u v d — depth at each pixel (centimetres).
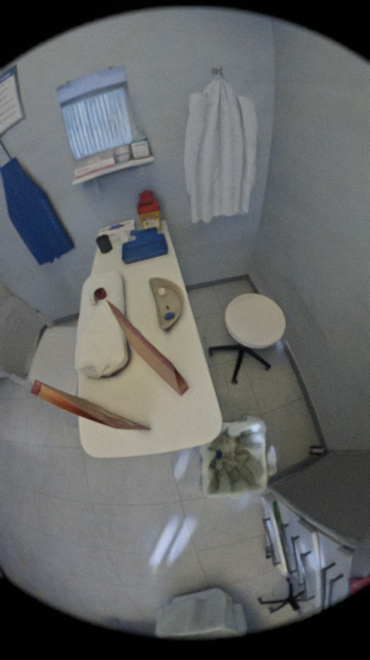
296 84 26.3
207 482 57.4
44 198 68.2
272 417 109.0
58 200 76.8
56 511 67.3
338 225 58.4
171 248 90.3
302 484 54.9
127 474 92.8
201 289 174.7
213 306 162.8
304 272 93.7
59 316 158.2
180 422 47.2
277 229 106.6
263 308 95.5
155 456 100.3
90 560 43.5
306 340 105.6
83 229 99.2
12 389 124.4
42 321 98.3
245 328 89.8
